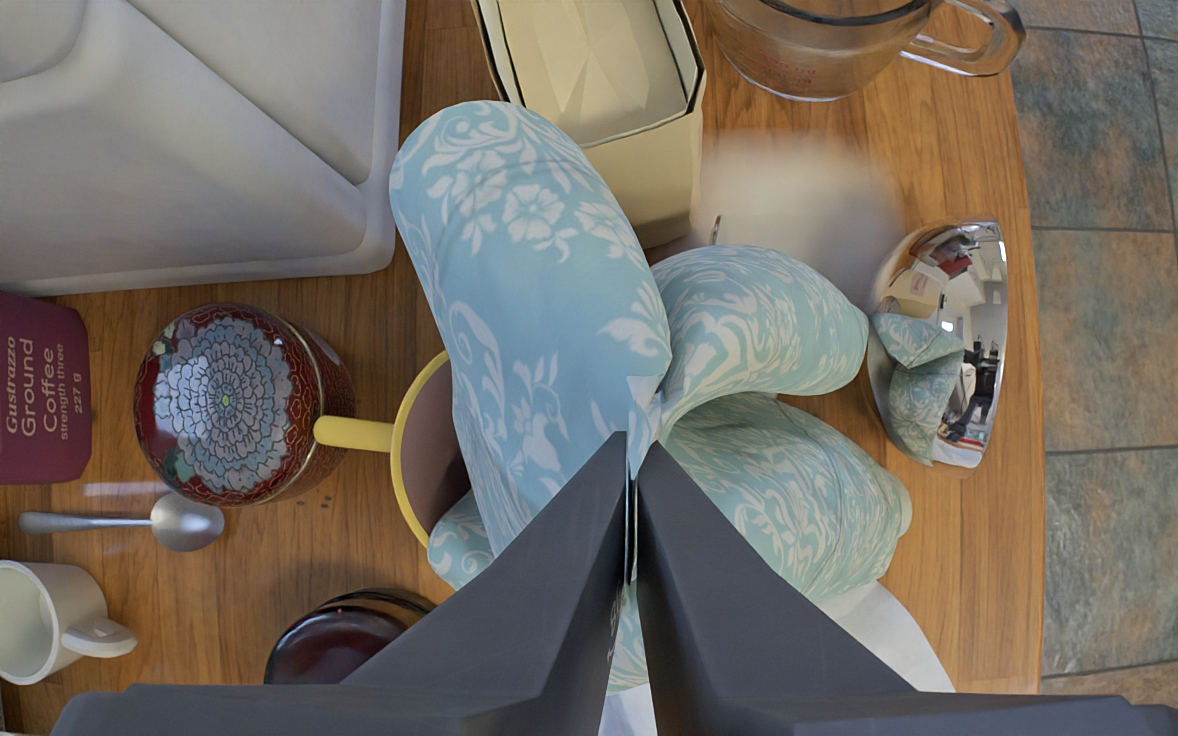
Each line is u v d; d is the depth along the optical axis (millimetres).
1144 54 1287
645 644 112
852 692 71
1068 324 1266
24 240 309
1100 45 1294
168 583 422
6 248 319
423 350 419
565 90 308
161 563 423
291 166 292
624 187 313
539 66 310
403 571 411
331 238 346
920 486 393
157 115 213
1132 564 1224
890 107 408
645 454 113
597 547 95
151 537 425
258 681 414
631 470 111
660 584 97
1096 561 1231
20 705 426
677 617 88
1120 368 1252
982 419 304
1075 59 1297
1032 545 385
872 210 405
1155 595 1215
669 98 305
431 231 160
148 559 424
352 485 417
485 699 66
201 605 419
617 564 109
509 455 157
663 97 305
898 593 390
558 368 139
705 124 416
